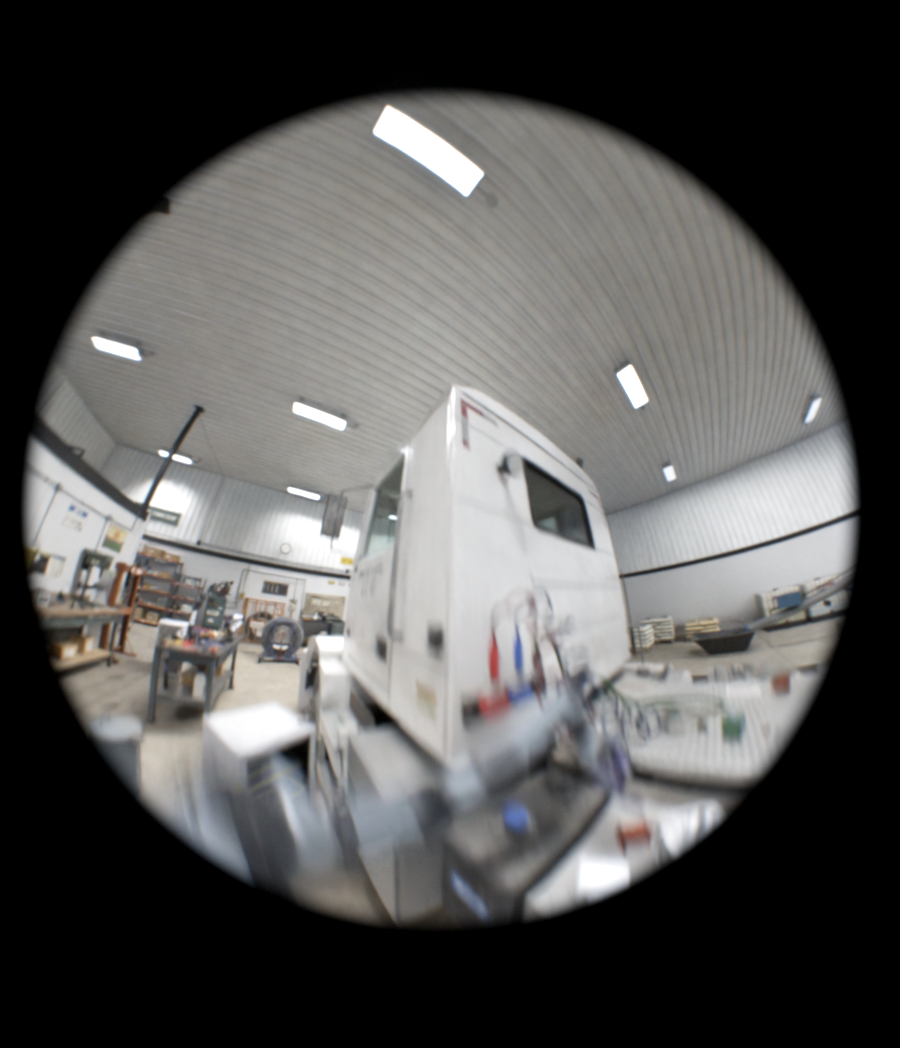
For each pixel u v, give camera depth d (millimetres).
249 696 2501
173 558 5126
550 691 879
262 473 7085
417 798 254
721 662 2847
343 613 8159
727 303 1873
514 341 3316
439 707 662
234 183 1087
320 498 8814
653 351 3000
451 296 2734
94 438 3722
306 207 1561
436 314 2983
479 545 911
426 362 3753
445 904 253
